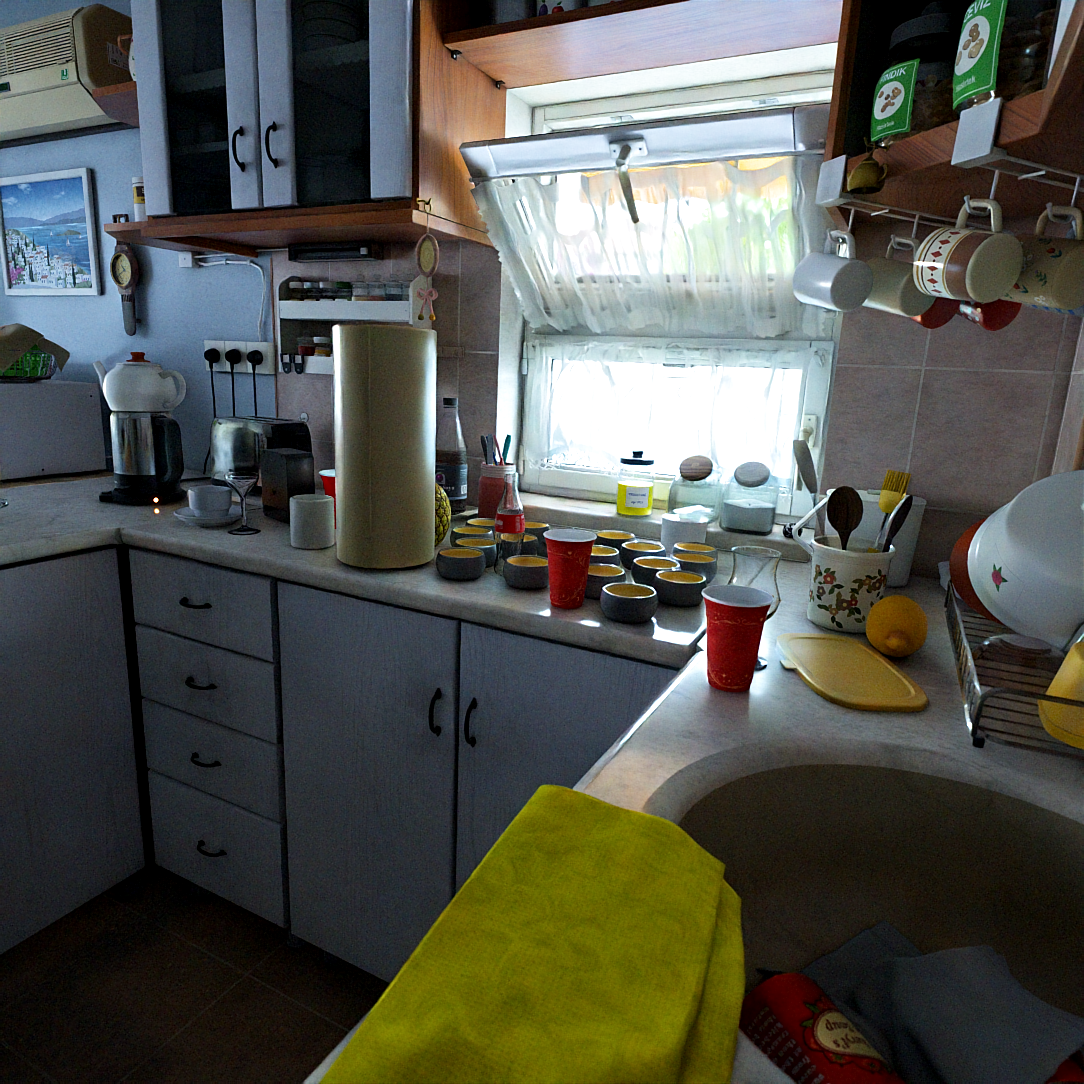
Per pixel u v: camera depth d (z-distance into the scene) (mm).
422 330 1213
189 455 2300
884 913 727
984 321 1142
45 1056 1358
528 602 1152
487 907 493
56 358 2158
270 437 1808
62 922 1675
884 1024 587
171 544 1444
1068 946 654
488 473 1672
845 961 694
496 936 470
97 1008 1461
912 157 919
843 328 1400
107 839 1619
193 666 1522
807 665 932
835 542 1145
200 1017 1452
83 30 1916
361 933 1436
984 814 704
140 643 1590
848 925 721
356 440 1223
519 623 1107
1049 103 686
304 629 1354
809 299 1131
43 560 1424
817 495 1590
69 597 1469
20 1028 1411
